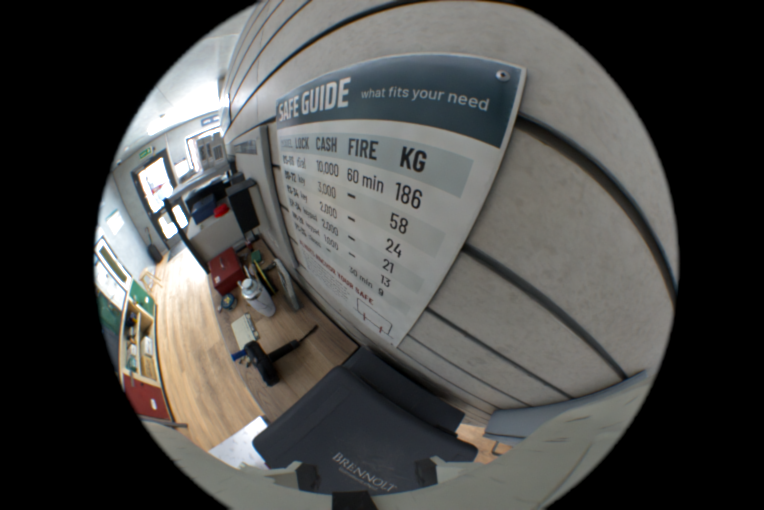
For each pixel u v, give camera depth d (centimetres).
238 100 21.2
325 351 51.0
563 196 5.2
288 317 57.0
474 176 8.0
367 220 16.2
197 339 86.5
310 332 53.9
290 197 25.3
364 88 7.7
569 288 6.9
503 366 15.5
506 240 9.3
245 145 26.9
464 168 8.1
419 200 11.5
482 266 11.6
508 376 15.7
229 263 58.4
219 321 45.9
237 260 61.7
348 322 46.9
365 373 36.9
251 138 22.0
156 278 89.9
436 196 10.4
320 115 11.4
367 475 10.6
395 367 47.2
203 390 56.0
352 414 18.8
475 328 15.5
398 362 40.5
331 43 5.2
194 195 55.5
